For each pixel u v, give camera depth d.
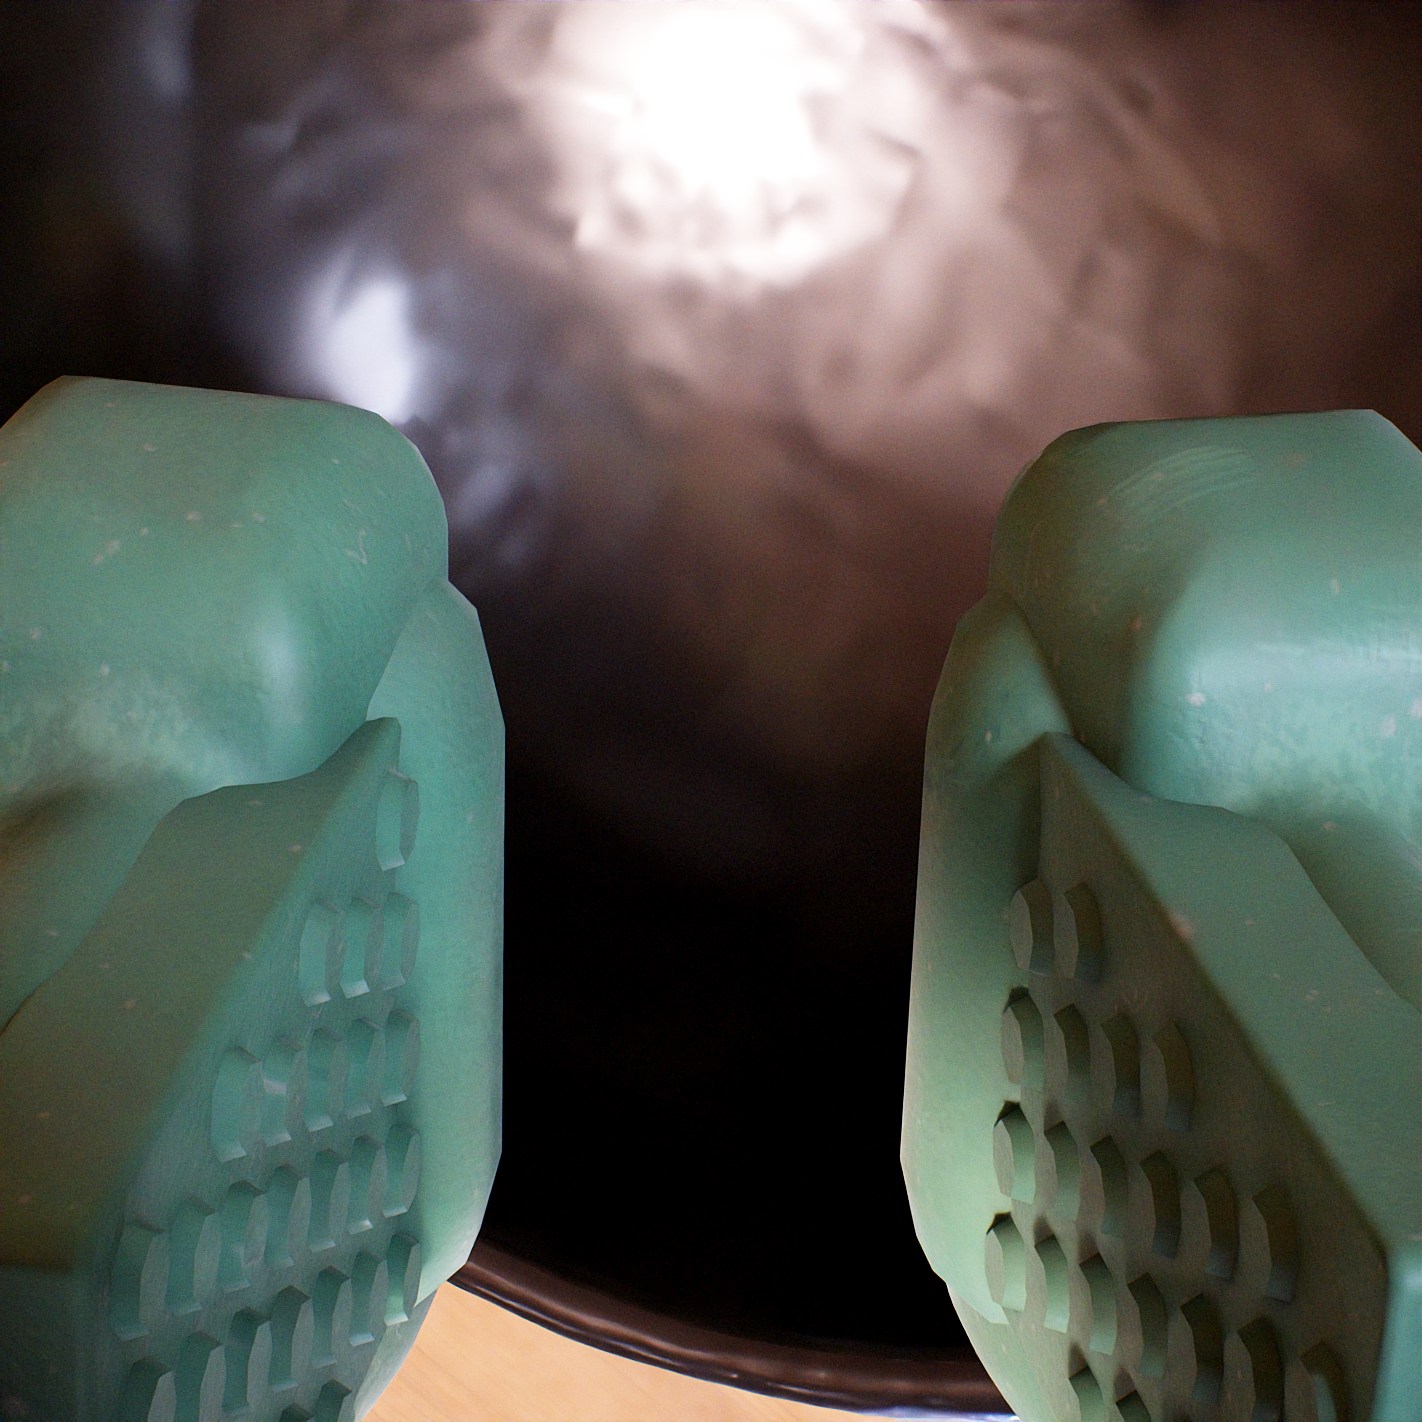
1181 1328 0.104
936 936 0.121
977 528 0.229
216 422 0.115
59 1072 0.095
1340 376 0.218
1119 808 0.111
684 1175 0.204
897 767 0.227
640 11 0.226
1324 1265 0.094
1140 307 0.224
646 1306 0.196
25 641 0.110
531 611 0.231
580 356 0.232
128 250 0.222
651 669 0.231
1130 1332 0.108
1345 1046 0.099
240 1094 0.098
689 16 0.226
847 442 0.231
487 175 0.229
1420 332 0.214
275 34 0.223
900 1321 0.192
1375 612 0.112
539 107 0.228
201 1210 0.096
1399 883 0.107
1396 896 0.106
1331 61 0.213
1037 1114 0.118
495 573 0.231
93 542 0.110
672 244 0.231
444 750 0.116
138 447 0.114
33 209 0.216
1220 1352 0.102
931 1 0.223
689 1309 0.195
